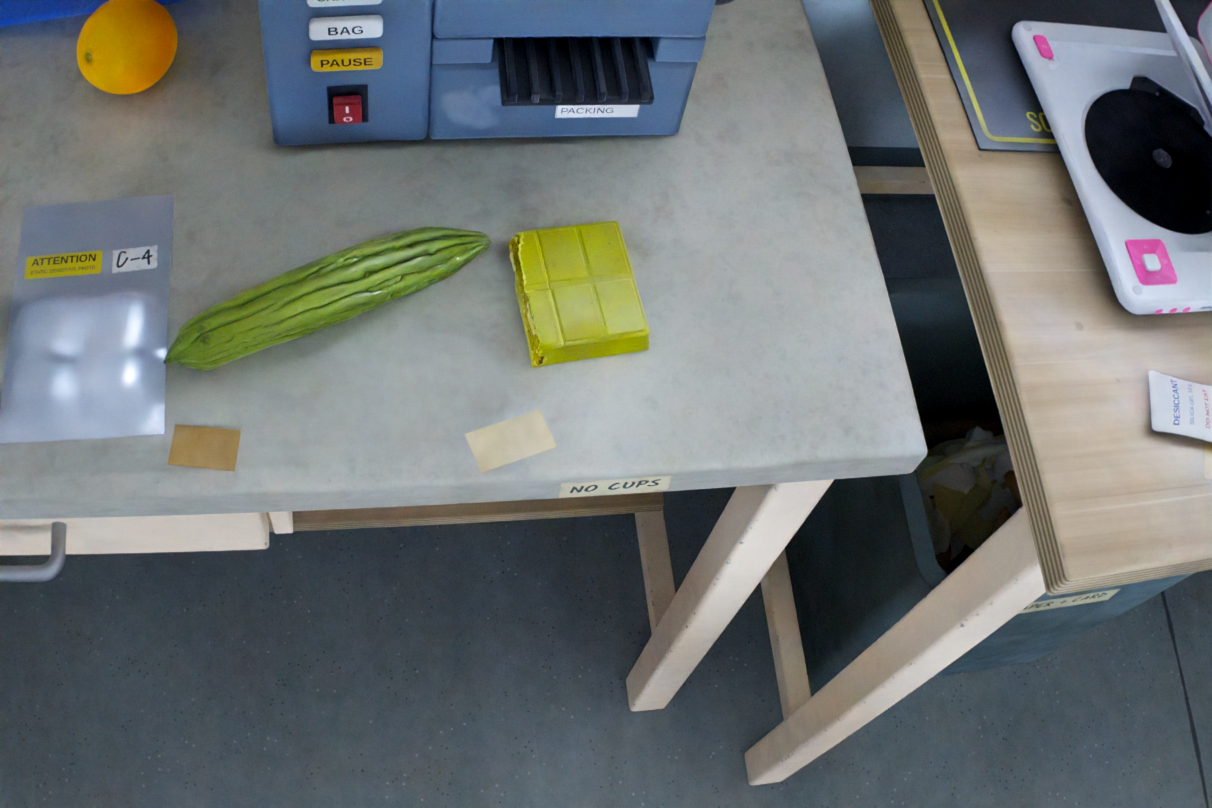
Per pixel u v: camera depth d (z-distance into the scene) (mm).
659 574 1248
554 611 1403
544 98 684
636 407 689
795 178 782
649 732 1349
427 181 742
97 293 674
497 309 707
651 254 739
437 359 686
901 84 805
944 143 751
